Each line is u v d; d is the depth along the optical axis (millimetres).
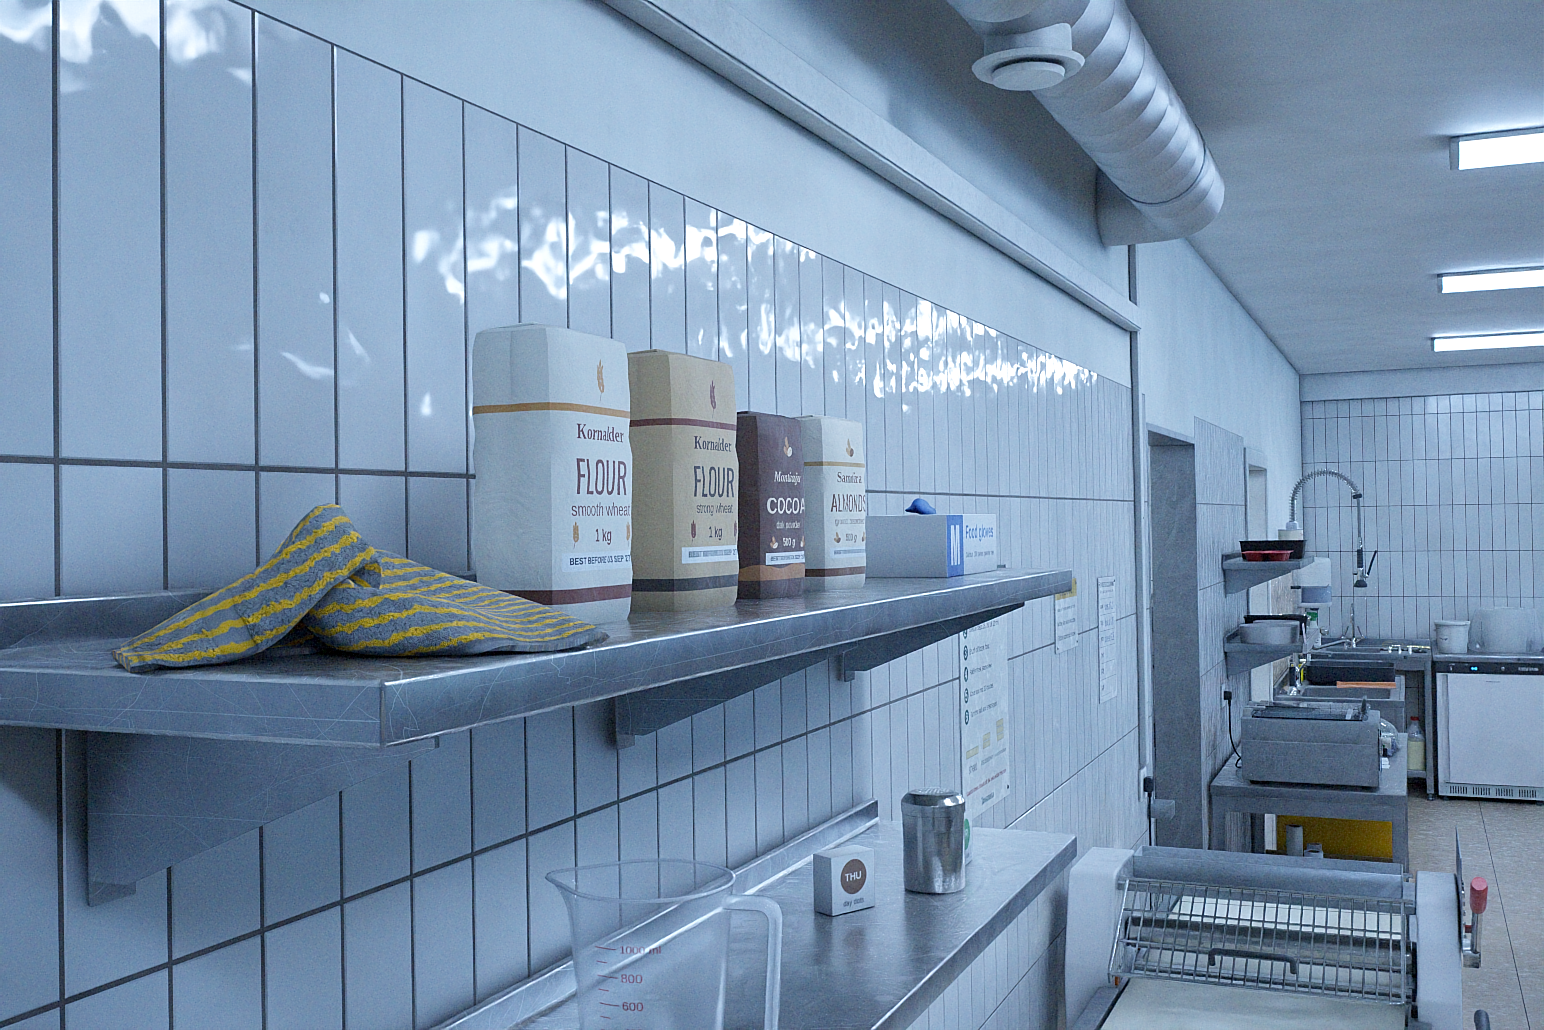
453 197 1154
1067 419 3186
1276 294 6246
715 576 1104
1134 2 2666
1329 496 9835
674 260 1499
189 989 888
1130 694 3811
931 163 2189
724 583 1117
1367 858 5896
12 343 785
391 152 1084
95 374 835
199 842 775
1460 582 9499
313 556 707
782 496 1241
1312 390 9819
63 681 695
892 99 2153
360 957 1032
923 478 2242
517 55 1245
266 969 948
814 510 1351
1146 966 2664
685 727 1498
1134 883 2867
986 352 2591
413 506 1099
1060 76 2063
